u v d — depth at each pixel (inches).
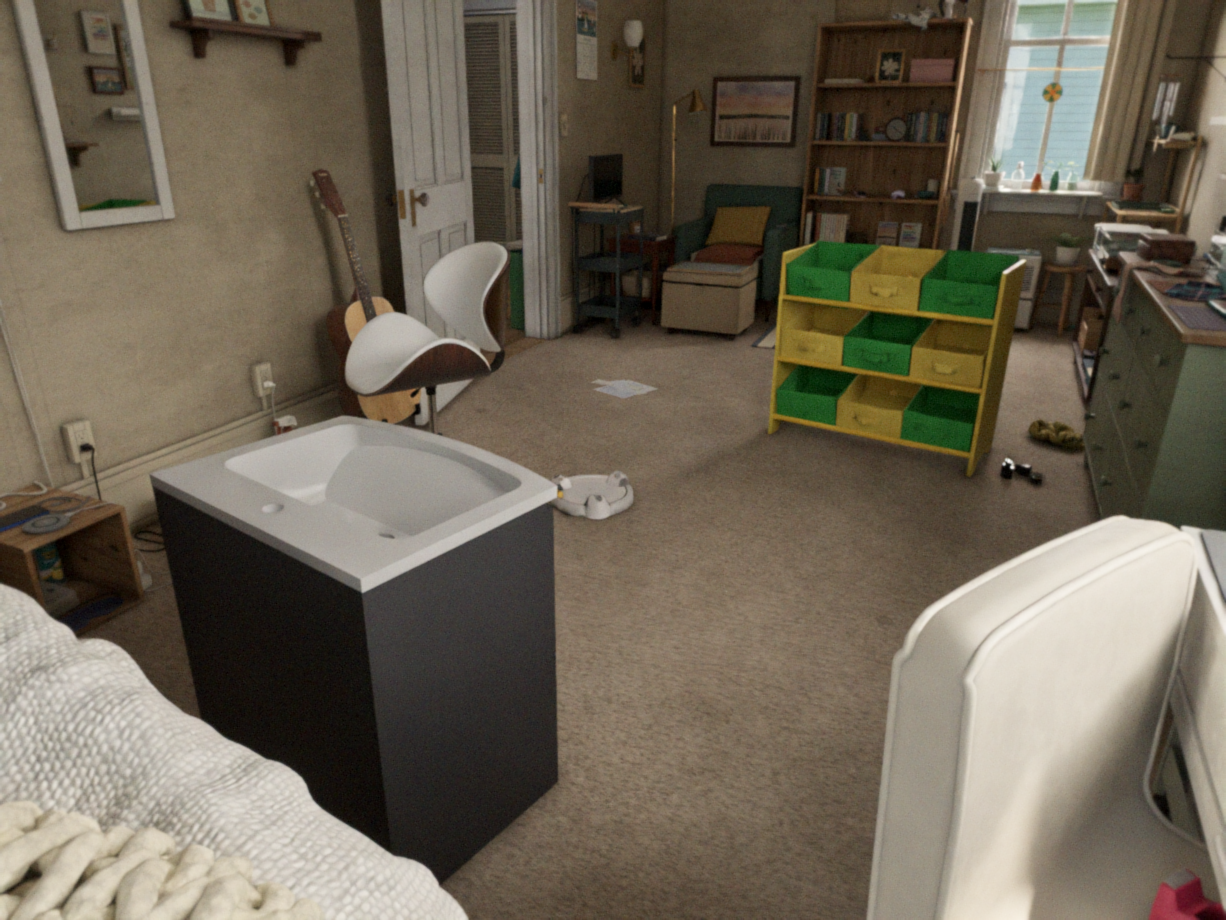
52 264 94.01
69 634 33.47
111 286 100.73
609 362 185.54
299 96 122.33
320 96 125.99
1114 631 33.05
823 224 228.25
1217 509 78.57
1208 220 159.69
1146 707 36.58
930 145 210.51
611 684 79.75
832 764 70.07
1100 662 32.95
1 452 92.21
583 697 77.93
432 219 142.48
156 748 28.89
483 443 138.65
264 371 122.96
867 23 206.81
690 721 74.94
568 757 70.59
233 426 120.30
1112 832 37.41
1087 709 33.19
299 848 26.00
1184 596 35.71
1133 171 201.26
